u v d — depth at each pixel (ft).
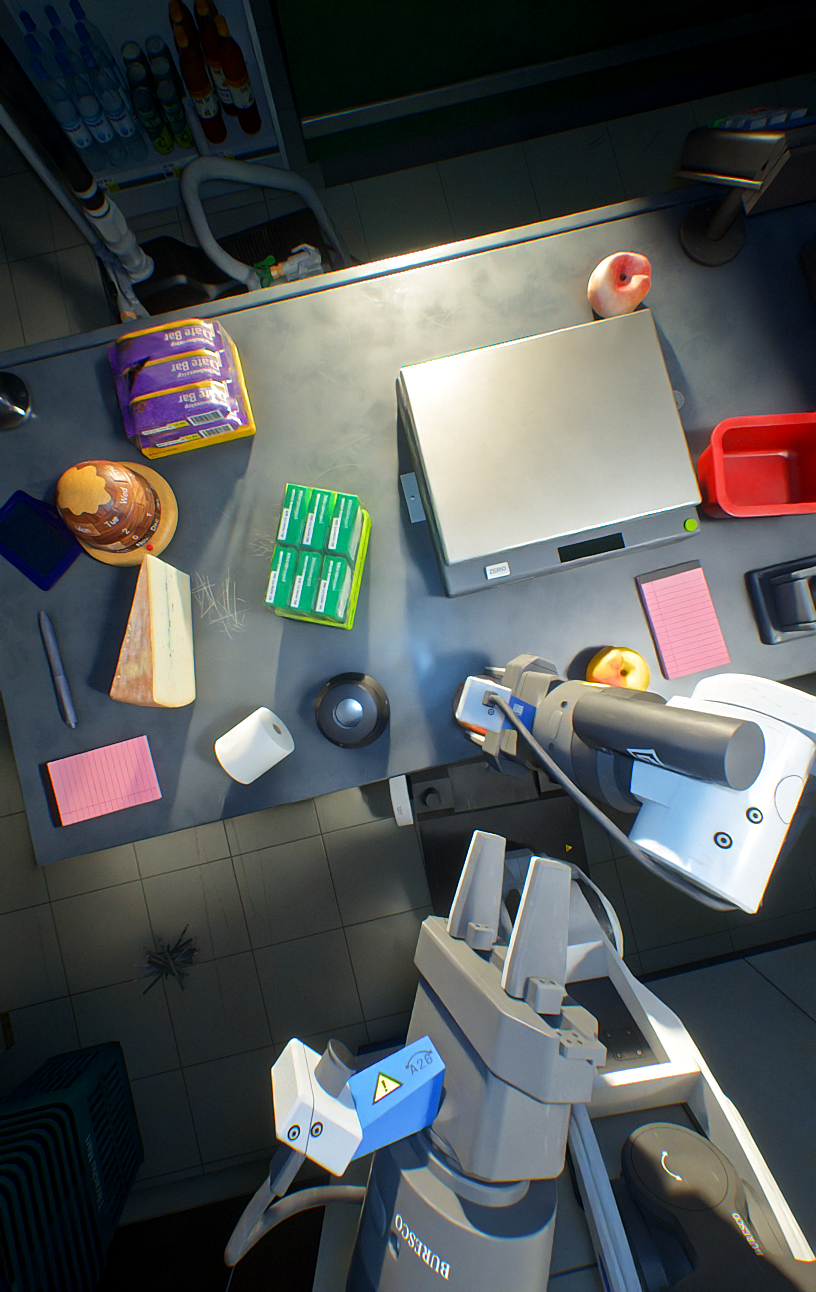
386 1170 0.626
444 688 1.633
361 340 1.682
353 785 1.621
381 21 3.486
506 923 2.274
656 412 1.498
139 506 1.493
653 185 4.635
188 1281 3.482
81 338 1.685
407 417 1.559
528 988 0.645
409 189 4.640
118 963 4.355
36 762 1.626
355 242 4.620
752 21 4.022
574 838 3.841
